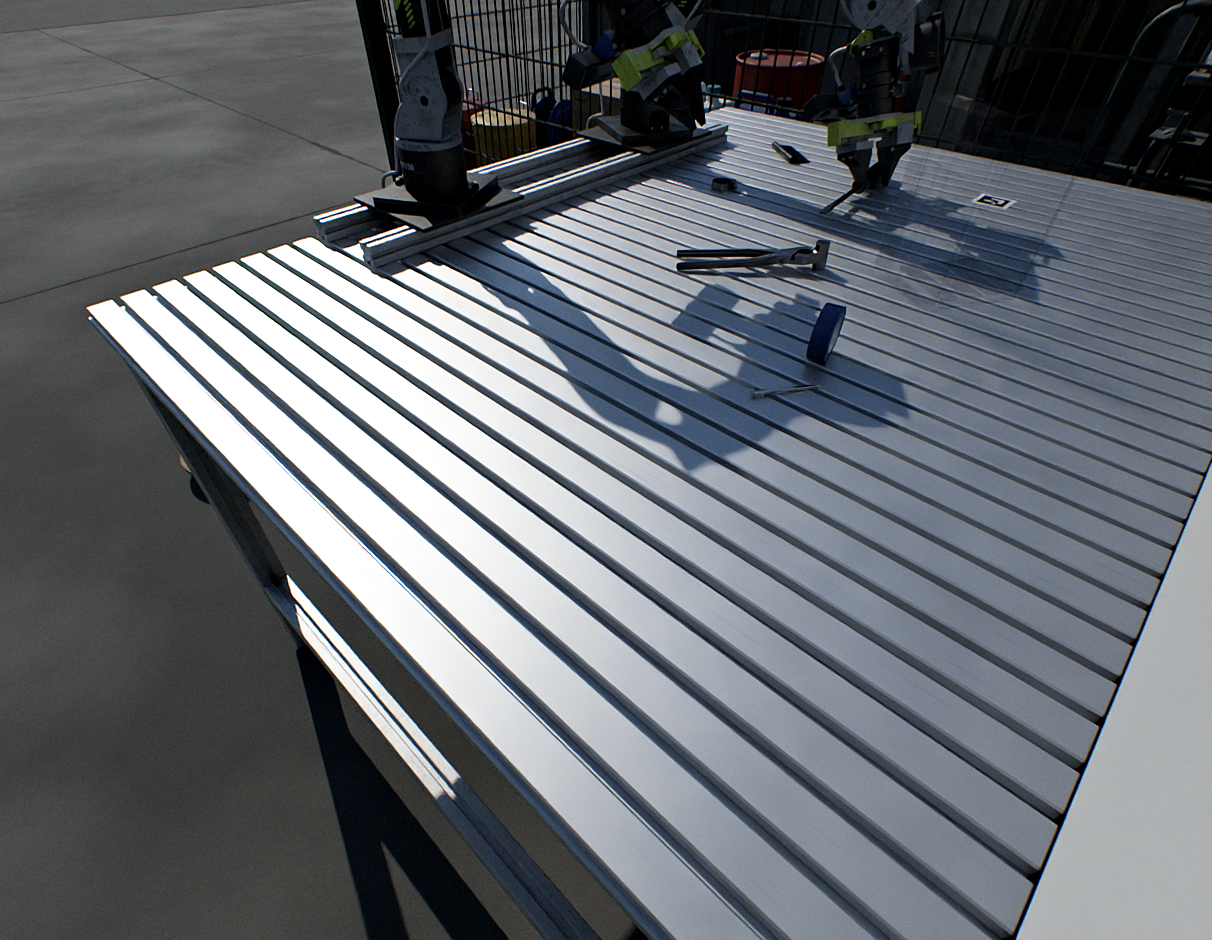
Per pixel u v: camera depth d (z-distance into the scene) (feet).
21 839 3.405
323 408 2.058
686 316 2.477
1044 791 1.165
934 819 1.132
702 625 1.440
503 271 2.814
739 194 3.460
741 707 1.291
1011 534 1.627
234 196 10.667
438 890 3.210
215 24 25.046
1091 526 1.645
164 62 19.391
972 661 1.362
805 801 1.157
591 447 1.899
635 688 1.324
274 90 16.444
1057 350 2.268
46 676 4.117
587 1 11.195
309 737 3.801
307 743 3.774
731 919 1.025
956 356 2.247
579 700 1.306
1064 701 1.315
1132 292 2.583
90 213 10.161
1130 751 1.050
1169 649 1.182
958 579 1.523
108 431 6.002
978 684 1.323
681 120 2.485
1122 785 0.994
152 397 2.764
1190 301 2.523
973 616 1.446
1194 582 1.291
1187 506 1.694
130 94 16.282
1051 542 1.606
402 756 2.977
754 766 1.204
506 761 1.220
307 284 2.715
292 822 3.453
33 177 11.506
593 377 2.173
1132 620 1.433
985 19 4.608
